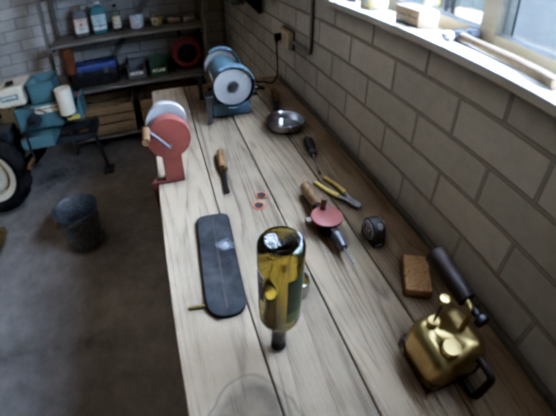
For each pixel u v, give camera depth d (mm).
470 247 792
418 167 944
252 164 1253
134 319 1764
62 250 2139
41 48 2841
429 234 943
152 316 1782
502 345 687
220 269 870
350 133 1293
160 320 1764
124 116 3028
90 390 1449
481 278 767
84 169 2866
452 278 616
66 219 2148
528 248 625
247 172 1215
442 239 892
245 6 2375
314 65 1480
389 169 1087
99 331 1699
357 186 1148
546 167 560
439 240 905
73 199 2155
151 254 2125
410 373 659
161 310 1813
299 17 1525
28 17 2656
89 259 2085
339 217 963
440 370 580
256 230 995
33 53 2840
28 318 1731
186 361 692
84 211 2215
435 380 598
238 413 609
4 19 2592
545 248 585
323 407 615
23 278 1948
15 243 2179
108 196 2574
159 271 2021
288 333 744
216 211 1060
